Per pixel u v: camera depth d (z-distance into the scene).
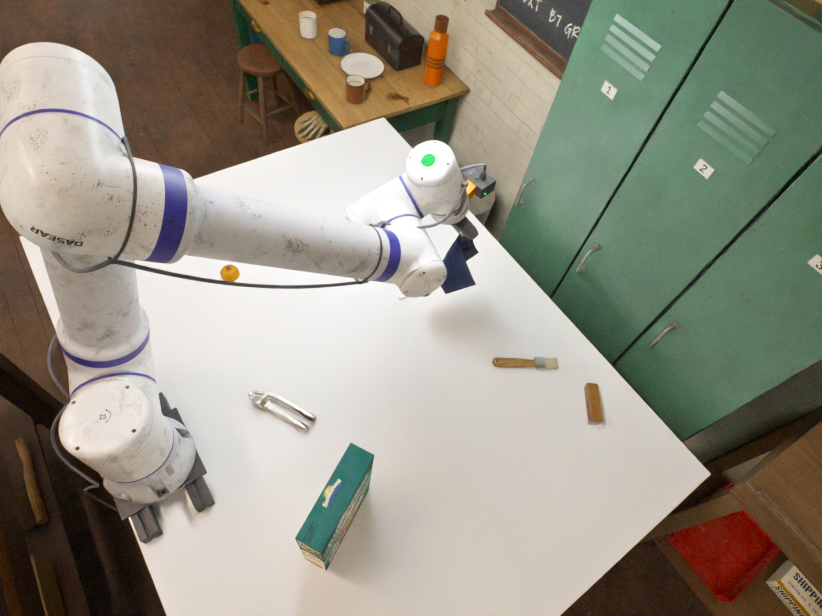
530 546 1.250
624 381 1.535
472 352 1.524
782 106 0.979
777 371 1.214
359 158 1.912
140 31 3.579
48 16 3.542
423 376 1.461
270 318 1.500
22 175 0.541
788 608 1.781
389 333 1.523
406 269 0.941
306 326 1.501
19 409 1.916
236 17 2.878
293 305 1.533
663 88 1.163
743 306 1.218
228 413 1.333
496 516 1.278
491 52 2.222
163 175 0.632
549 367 1.513
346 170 1.869
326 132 2.575
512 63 2.145
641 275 1.441
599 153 1.389
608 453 1.406
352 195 1.806
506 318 1.605
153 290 1.501
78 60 0.662
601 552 1.264
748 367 1.275
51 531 1.717
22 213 0.548
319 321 1.515
